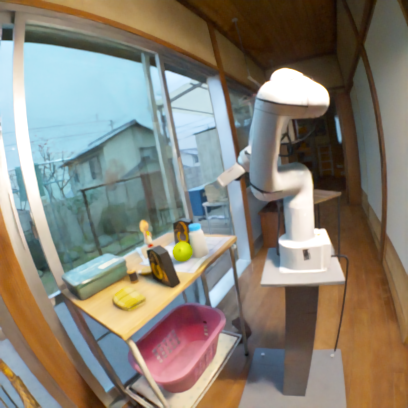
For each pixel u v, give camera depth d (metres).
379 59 0.837
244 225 1.983
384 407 0.439
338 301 1.169
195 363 0.630
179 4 1.267
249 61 2.510
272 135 0.387
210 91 1.799
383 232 1.322
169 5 1.168
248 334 1.113
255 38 2.068
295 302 0.558
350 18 1.029
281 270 0.549
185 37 1.321
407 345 0.646
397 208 1.012
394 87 0.753
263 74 3.042
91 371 0.702
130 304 0.469
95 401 0.625
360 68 1.341
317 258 0.495
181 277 0.600
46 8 0.515
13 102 0.511
